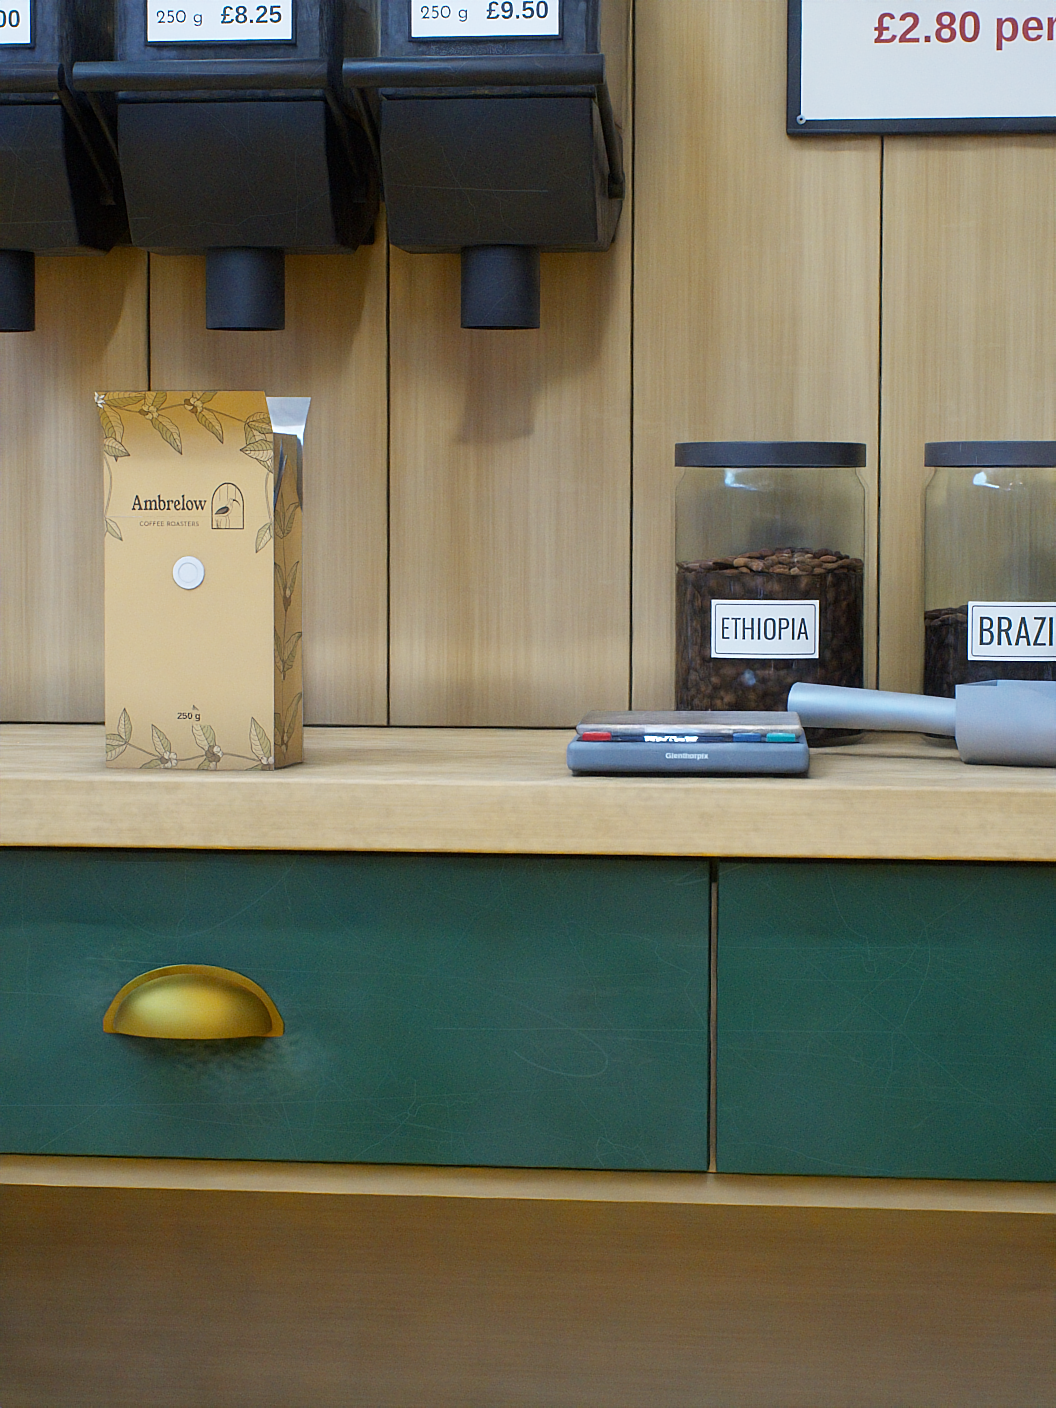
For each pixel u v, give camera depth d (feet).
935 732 6.275
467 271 6.642
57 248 6.707
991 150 7.007
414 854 5.882
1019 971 5.746
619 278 7.121
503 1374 7.303
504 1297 7.293
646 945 5.825
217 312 6.696
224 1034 5.847
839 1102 5.798
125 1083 5.958
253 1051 5.925
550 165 6.451
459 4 6.424
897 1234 7.176
